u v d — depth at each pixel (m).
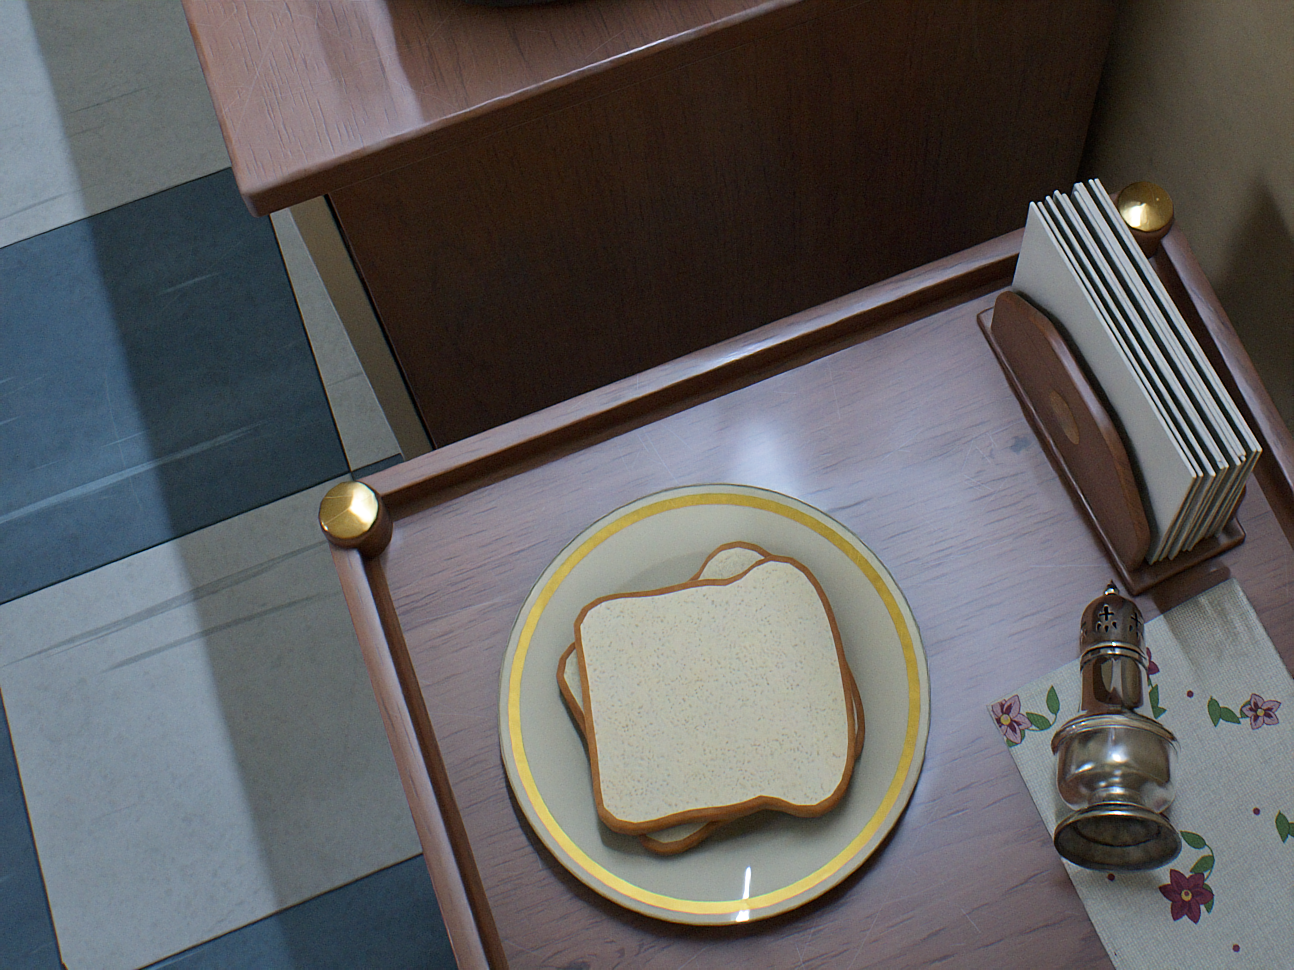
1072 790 0.944
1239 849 0.970
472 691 1.009
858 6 1.086
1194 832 0.974
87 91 1.990
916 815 0.980
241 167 0.993
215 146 1.961
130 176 1.948
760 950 0.955
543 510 1.049
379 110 1.006
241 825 1.684
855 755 0.974
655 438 1.065
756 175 1.201
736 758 0.960
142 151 1.960
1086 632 1.010
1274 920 0.956
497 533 1.044
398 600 1.029
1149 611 1.022
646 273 1.252
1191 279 1.077
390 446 1.827
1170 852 0.939
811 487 1.053
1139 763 0.933
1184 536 0.993
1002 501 1.048
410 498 1.047
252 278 1.900
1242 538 1.031
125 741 1.715
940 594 1.027
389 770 1.702
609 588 1.020
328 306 1.887
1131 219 1.082
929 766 0.990
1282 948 0.950
